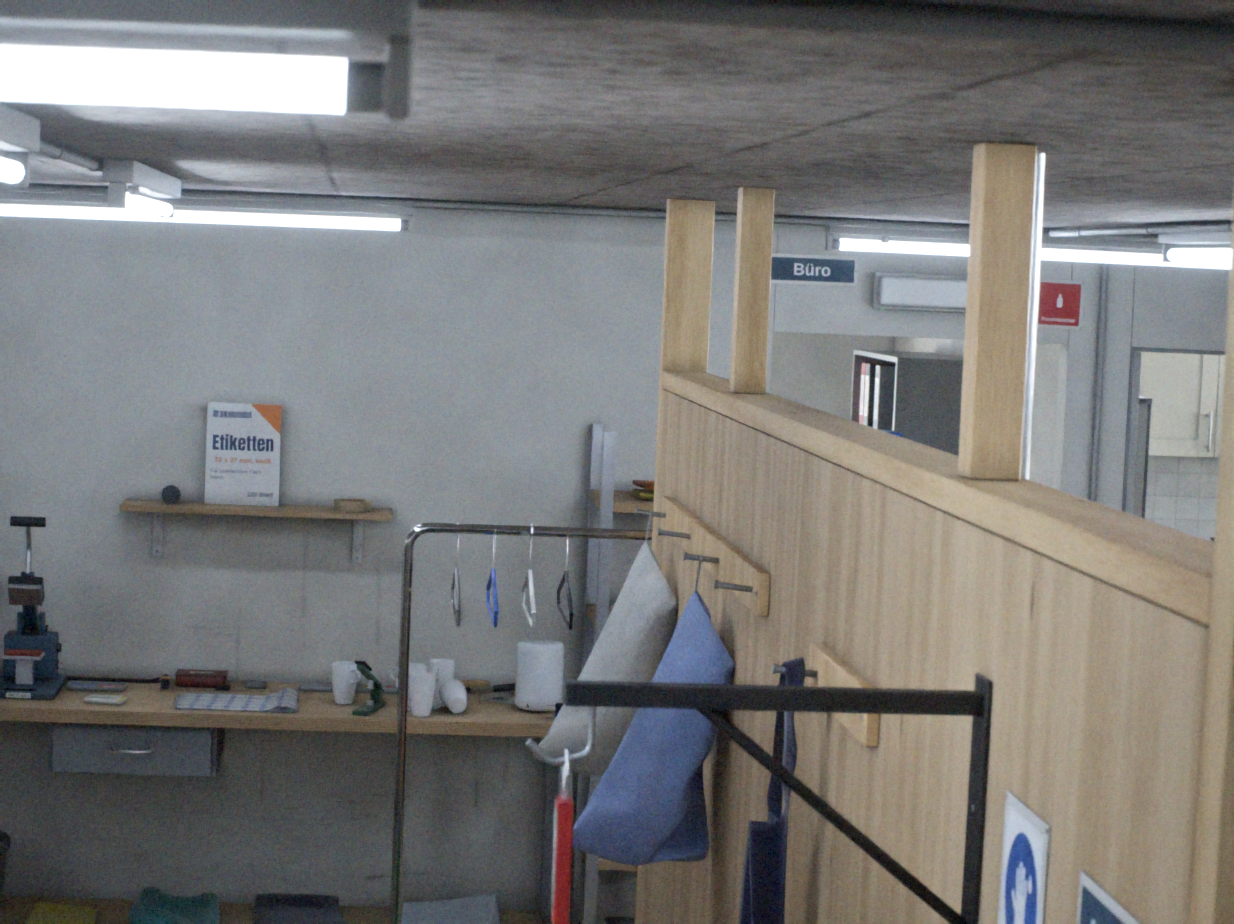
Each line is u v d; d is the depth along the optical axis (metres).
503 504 8.132
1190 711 2.107
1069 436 8.277
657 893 5.655
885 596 3.350
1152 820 2.195
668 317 5.913
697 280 5.912
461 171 4.737
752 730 4.411
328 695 7.900
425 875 8.198
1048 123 2.605
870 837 3.385
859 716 3.395
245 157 4.452
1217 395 11.054
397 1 1.398
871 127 2.824
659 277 8.121
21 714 7.440
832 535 3.739
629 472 8.159
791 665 3.706
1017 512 2.693
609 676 5.667
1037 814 2.567
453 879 8.207
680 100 2.523
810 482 3.936
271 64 1.412
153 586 8.053
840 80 2.175
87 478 8.010
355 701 7.815
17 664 7.686
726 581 4.654
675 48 1.936
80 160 4.409
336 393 8.059
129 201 4.812
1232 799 2.022
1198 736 2.084
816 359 11.218
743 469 4.625
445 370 8.084
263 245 8.005
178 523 8.046
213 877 8.139
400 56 1.412
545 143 3.526
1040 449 8.751
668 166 4.124
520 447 8.123
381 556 8.110
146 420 8.013
